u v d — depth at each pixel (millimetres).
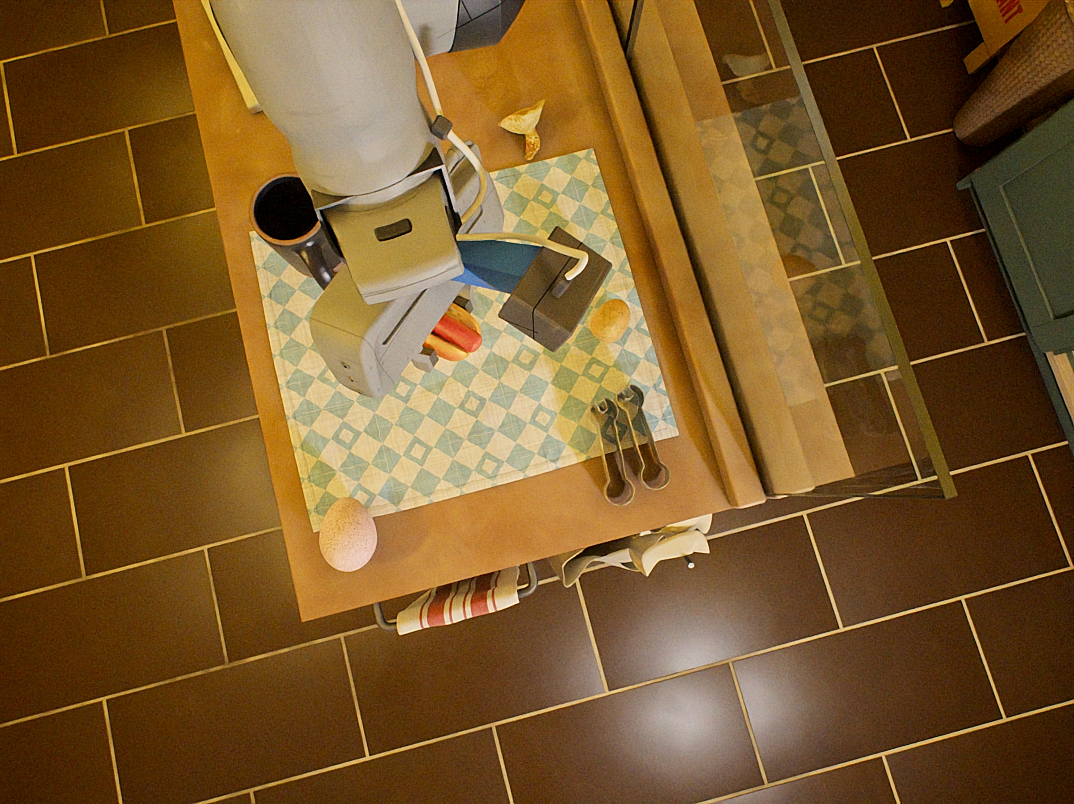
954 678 1513
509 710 1514
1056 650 1519
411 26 342
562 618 1542
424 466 698
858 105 1723
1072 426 1563
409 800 1488
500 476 692
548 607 1546
